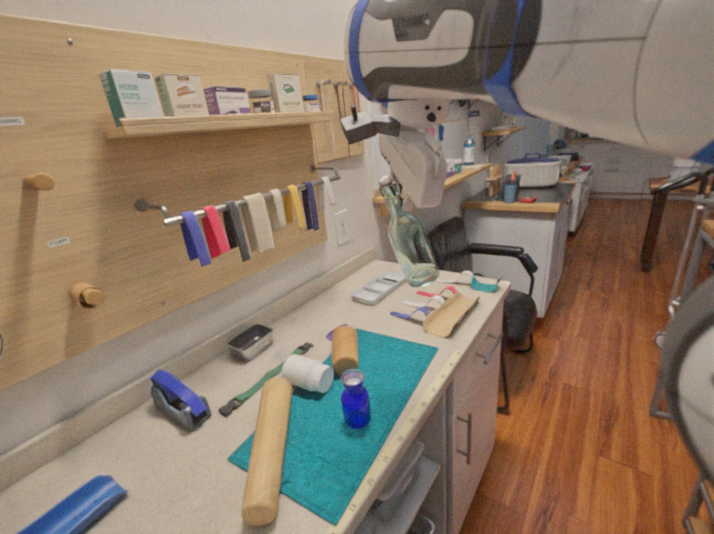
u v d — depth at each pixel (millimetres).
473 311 1035
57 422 698
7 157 572
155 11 730
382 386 771
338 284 1321
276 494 530
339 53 1188
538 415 1737
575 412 1731
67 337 673
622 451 1515
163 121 658
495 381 1319
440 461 1006
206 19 816
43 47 588
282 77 905
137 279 758
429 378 786
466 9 201
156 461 654
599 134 194
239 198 933
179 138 786
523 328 1714
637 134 170
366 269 1432
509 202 2155
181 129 686
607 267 3202
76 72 626
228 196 906
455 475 1045
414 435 675
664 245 3534
